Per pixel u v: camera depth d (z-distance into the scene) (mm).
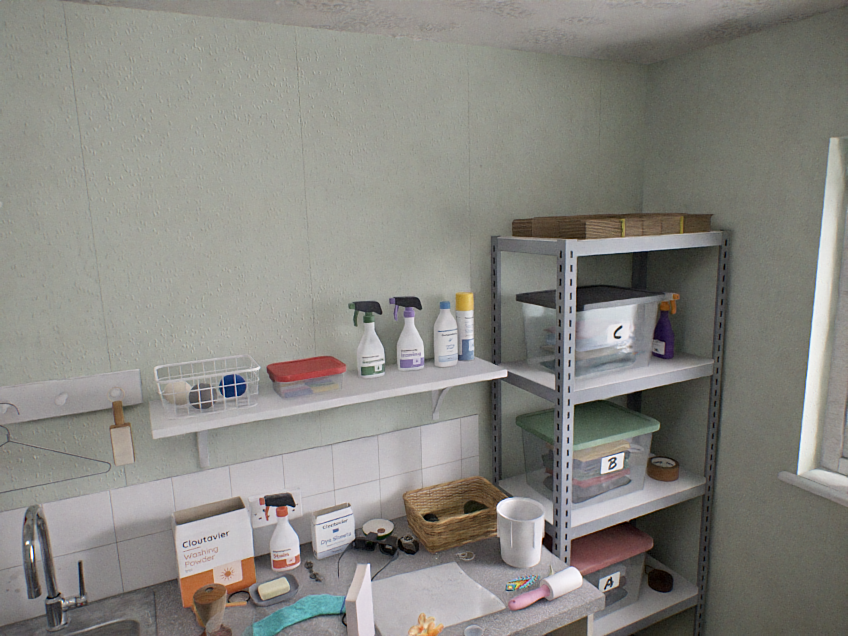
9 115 1307
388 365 1810
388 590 1553
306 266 1660
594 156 2051
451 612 1460
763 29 1701
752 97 1762
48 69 1326
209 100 1483
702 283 1991
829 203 1624
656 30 1682
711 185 1919
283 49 1542
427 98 1742
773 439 1821
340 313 1727
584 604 1479
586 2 1431
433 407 1914
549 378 1789
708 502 2013
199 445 1601
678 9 1503
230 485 1655
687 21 1606
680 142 2008
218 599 1342
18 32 1291
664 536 2266
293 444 1726
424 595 1521
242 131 1529
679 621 2243
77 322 1430
